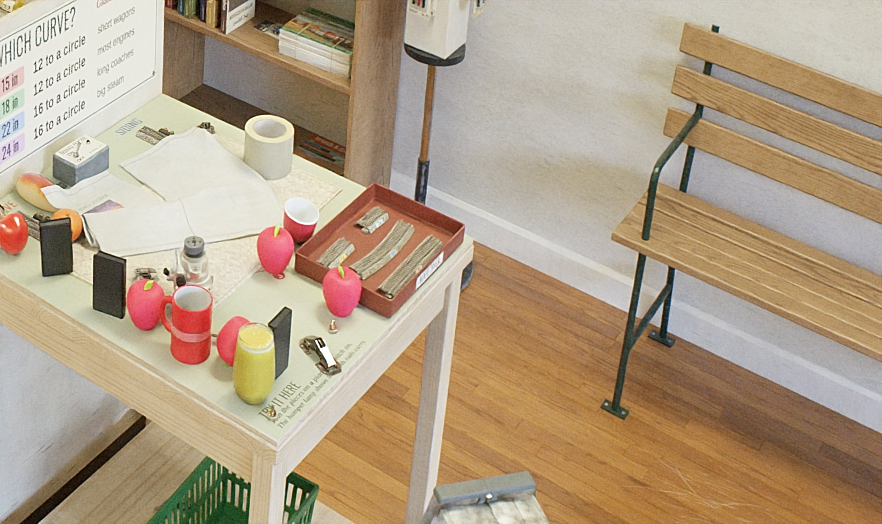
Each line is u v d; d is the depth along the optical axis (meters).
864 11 3.712
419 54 4.378
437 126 4.816
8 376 3.400
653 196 3.827
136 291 2.794
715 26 3.993
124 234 3.058
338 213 3.086
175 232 3.085
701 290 4.271
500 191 4.703
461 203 4.817
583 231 4.518
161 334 2.809
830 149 3.789
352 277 2.824
